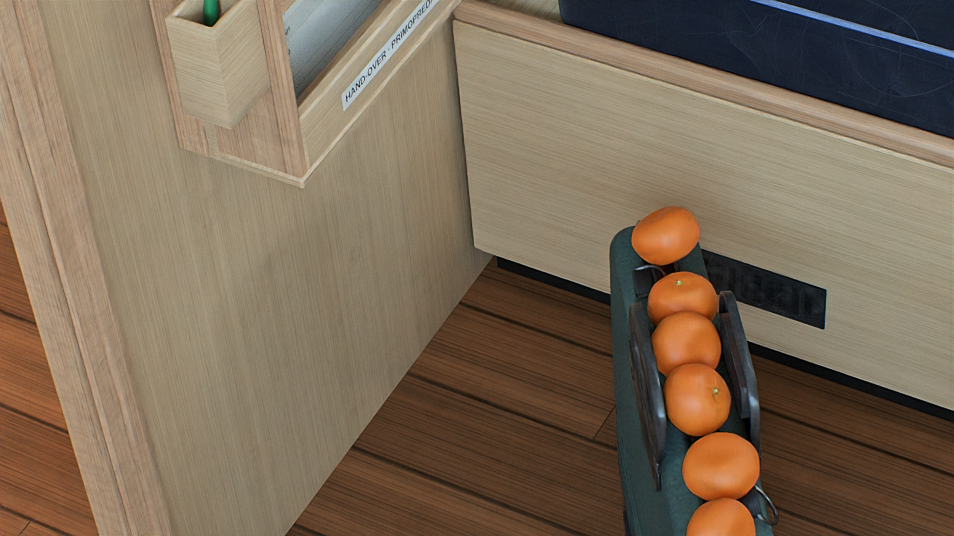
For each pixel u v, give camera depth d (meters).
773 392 2.170
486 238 2.224
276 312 1.947
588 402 2.178
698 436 1.702
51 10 1.532
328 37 1.757
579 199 2.120
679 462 1.689
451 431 2.165
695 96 1.960
